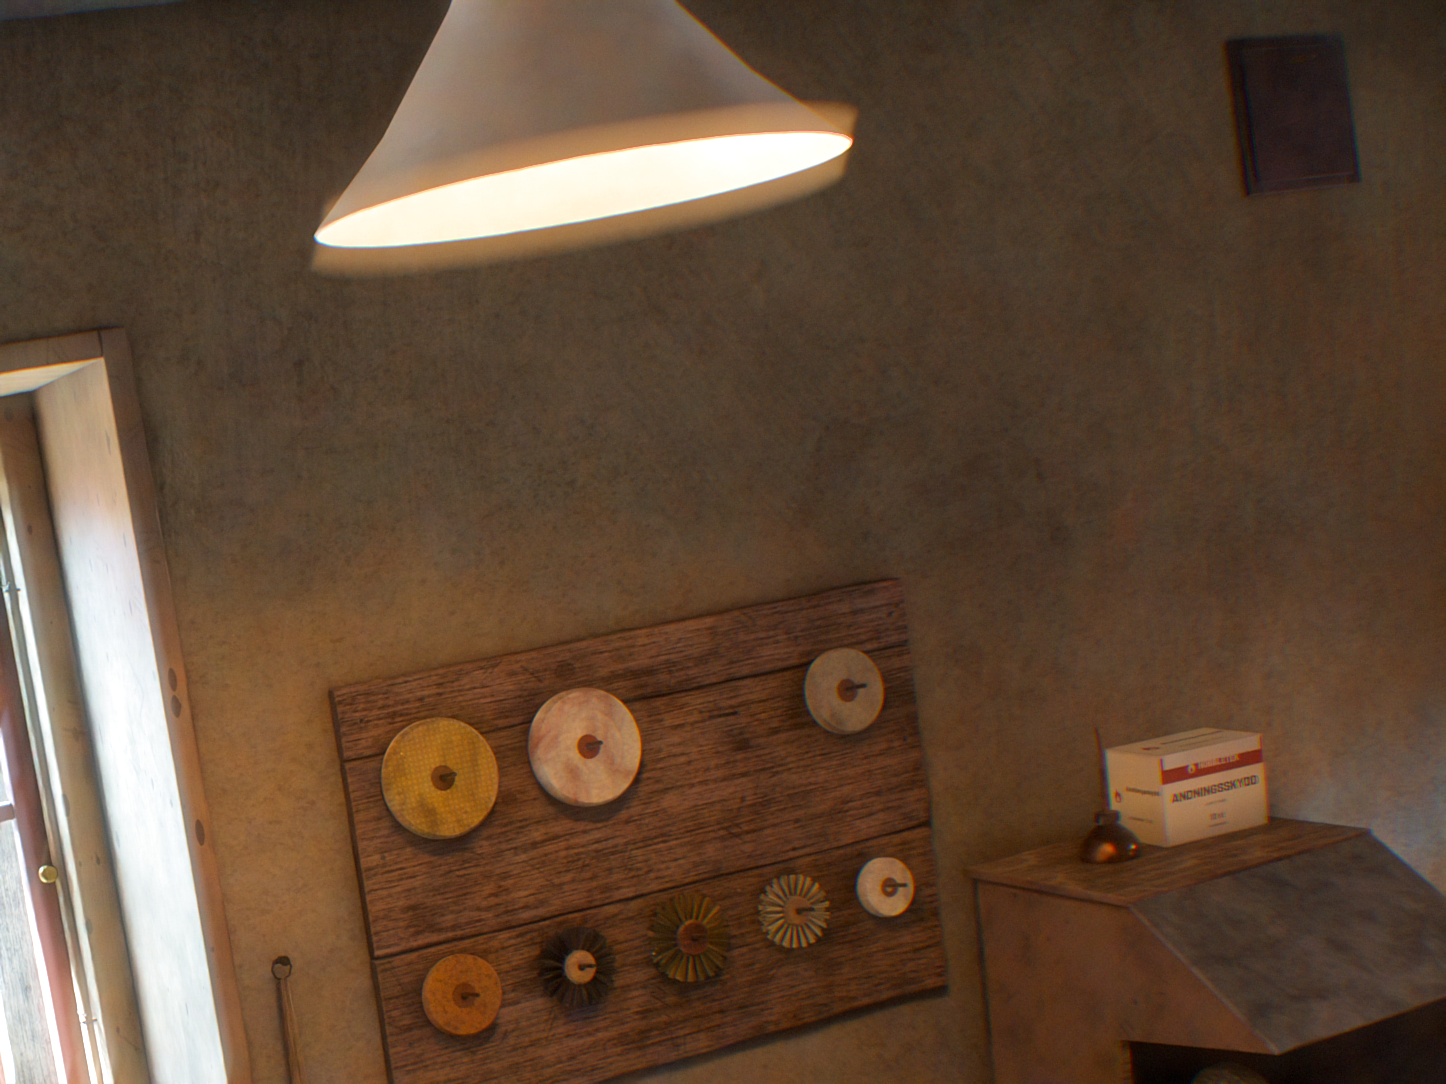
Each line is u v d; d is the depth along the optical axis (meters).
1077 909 2.171
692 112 1.049
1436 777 2.578
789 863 2.296
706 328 2.228
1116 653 2.415
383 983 2.180
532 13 1.110
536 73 1.089
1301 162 2.414
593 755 2.178
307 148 2.091
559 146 1.048
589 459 2.206
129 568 2.114
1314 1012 1.949
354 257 2.116
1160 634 2.430
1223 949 2.023
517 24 1.111
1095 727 2.249
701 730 2.249
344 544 2.144
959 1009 2.403
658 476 2.230
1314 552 2.485
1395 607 2.530
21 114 2.013
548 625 2.212
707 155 1.271
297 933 2.173
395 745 2.131
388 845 2.166
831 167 2.250
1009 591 2.365
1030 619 2.376
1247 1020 1.943
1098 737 2.244
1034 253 2.331
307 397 2.118
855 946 2.329
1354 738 2.532
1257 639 2.472
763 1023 2.307
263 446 2.111
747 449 2.255
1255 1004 1.960
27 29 2.006
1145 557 2.414
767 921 2.270
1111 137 2.346
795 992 2.314
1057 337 2.350
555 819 2.213
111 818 2.401
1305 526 2.477
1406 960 2.005
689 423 2.233
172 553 2.097
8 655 2.451
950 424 2.322
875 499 2.304
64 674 2.399
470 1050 2.214
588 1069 2.254
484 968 2.182
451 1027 2.171
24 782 2.471
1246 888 2.096
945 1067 2.406
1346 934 2.037
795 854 2.296
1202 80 2.374
